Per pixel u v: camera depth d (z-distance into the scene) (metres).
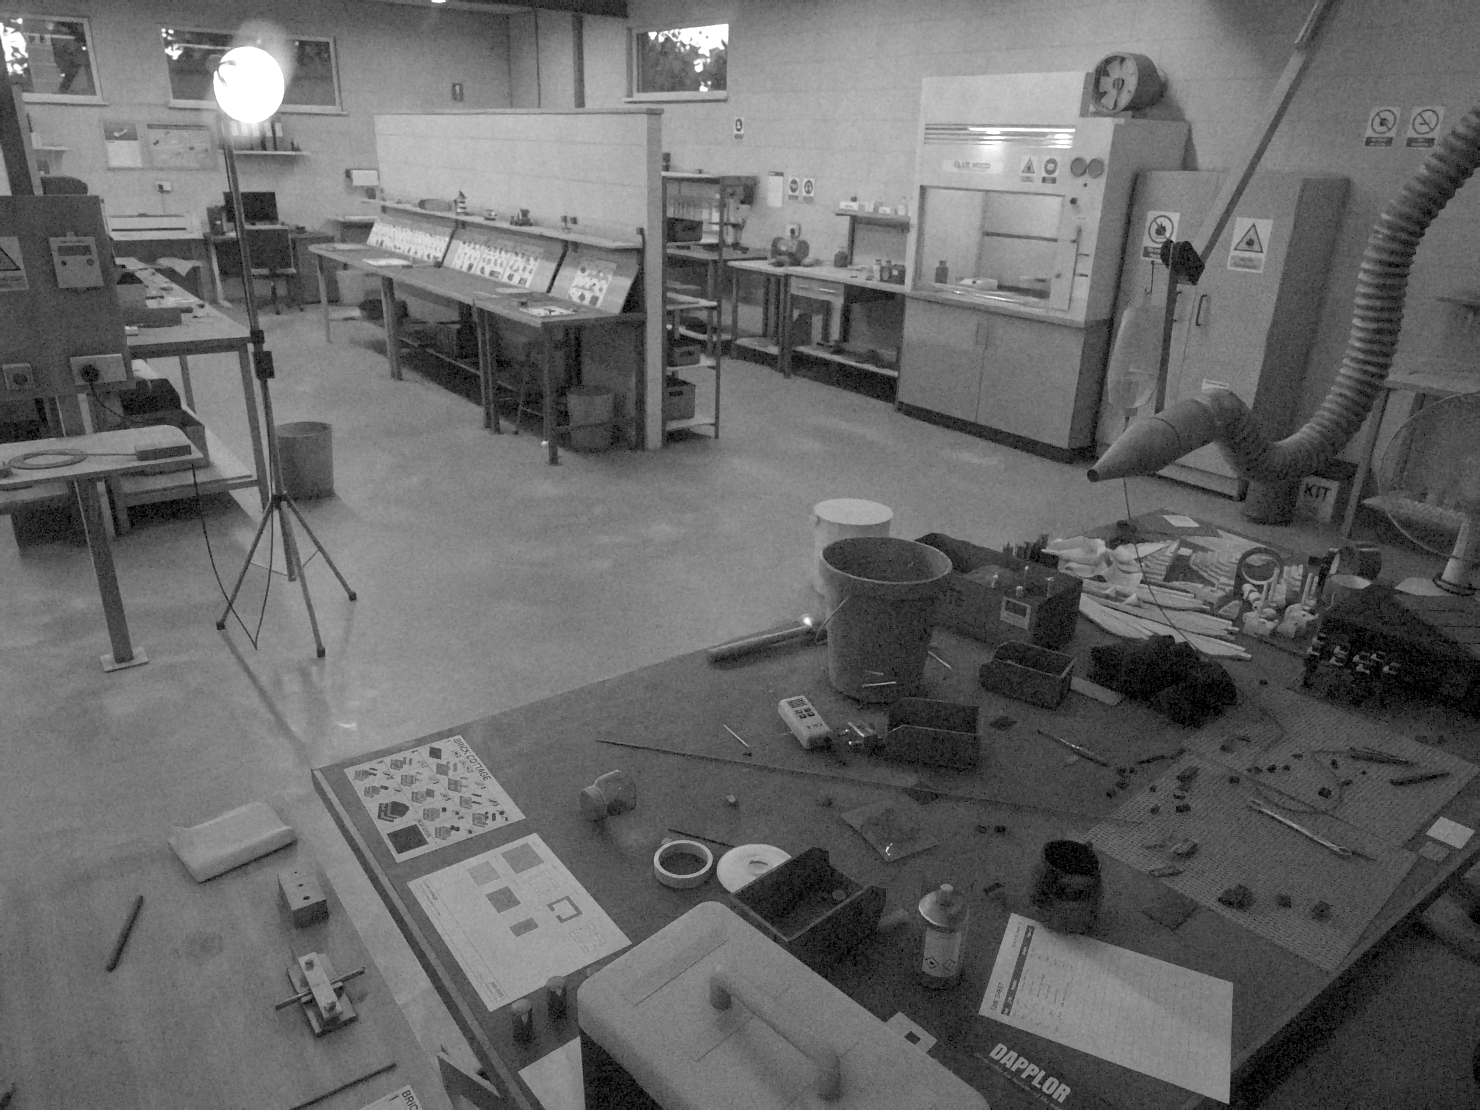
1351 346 2.334
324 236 11.399
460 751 1.850
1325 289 5.714
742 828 1.667
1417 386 4.913
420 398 7.618
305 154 11.729
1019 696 2.077
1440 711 2.089
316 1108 1.168
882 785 1.791
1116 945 1.445
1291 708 2.077
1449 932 2.598
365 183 12.105
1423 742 1.971
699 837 1.639
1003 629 2.272
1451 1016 2.381
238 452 6.224
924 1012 1.323
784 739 1.920
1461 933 2.576
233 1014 1.288
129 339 4.775
